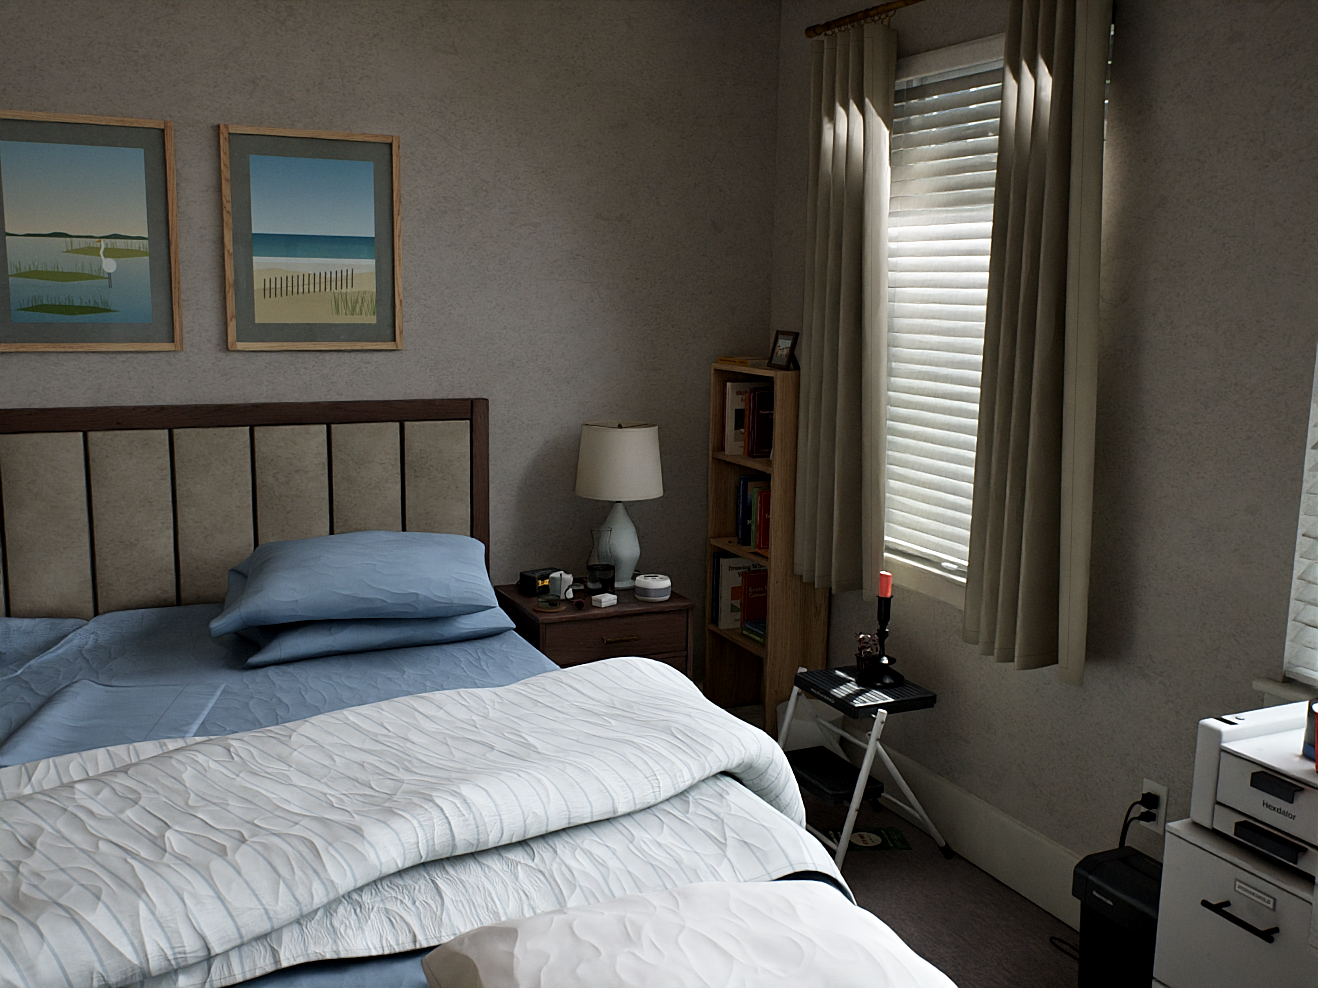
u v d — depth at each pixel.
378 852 1.879
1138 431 2.855
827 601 4.042
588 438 3.873
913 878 3.363
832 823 3.698
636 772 2.236
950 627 3.512
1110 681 2.976
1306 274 2.448
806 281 3.773
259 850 1.860
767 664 3.984
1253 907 2.094
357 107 3.619
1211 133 2.630
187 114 3.432
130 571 3.473
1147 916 2.496
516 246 3.886
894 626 3.754
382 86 3.639
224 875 1.799
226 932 1.729
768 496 4.116
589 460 3.869
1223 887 2.147
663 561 4.284
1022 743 3.269
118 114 3.361
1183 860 2.223
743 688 4.460
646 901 1.702
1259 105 2.522
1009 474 2.978
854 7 3.762
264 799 2.055
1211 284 2.652
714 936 1.579
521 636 3.790
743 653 4.436
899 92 3.632
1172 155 2.725
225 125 3.457
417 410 3.763
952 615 3.501
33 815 1.978
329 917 1.868
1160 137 2.752
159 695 2.941
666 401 4.191
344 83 3.593
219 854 1.851
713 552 4.318
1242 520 2.614
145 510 3.465
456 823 1.979
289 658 3.184
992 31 3.220
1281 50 2.470
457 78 3.727
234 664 3.195
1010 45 2.914
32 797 2.047
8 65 3.235
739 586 4.282
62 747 2.608
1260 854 2.137
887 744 3.821
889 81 3.492
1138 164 2.812
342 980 1.780
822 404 3.696
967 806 3.466
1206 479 2.691
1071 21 2.763
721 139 4.123
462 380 3.881
